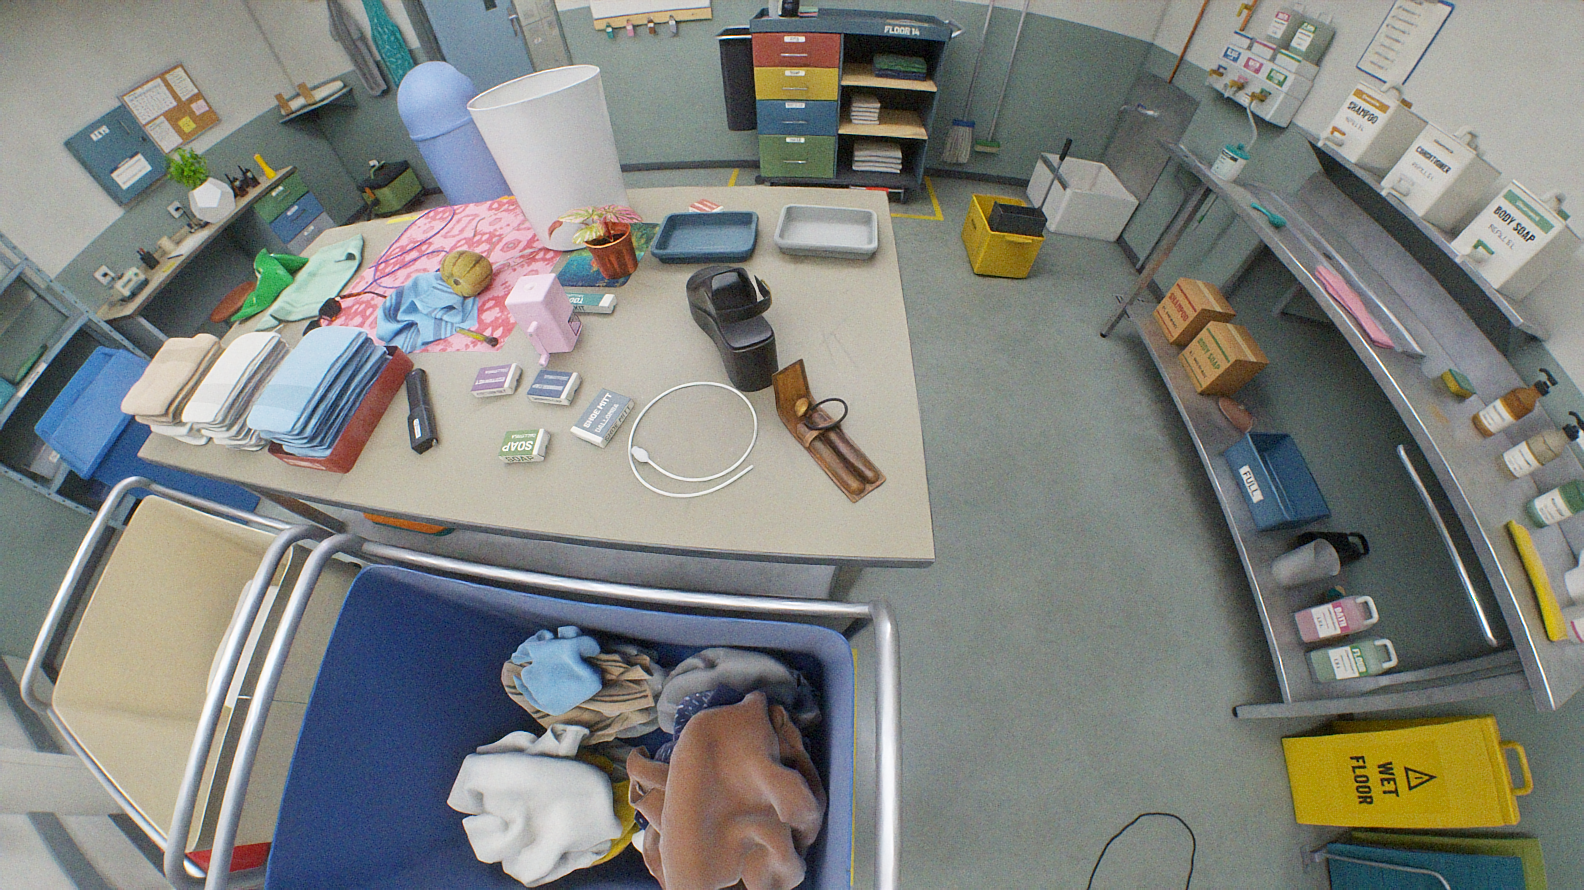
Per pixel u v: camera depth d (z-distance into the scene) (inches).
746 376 22.36
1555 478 15.32
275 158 76.32
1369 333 26.43
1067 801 35.20
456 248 32.81
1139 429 61.96
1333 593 35.87
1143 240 84.48
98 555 40.22
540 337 23.90
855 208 32.17
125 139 36.98
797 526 19.13
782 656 39.73
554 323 23.11
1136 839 32.03
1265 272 53.94
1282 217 38.48
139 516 18.45
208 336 20.90
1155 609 46.22
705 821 17.65
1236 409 51.30
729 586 39.82
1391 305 30.96
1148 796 34.38
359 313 28.33
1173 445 60.22
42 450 27.84
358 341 20.69
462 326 26.71
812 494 20.03
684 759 19.60
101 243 38.52
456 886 17.05
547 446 21.36
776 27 65.90
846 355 25.01
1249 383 56.77
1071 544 51.63
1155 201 79.27
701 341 25.62
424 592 22.46
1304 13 36.49
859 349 25.30
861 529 19.06
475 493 19.70
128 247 44.56
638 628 26.95
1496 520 15.91
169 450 20.34
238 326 28.80
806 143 85.24
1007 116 92.52
